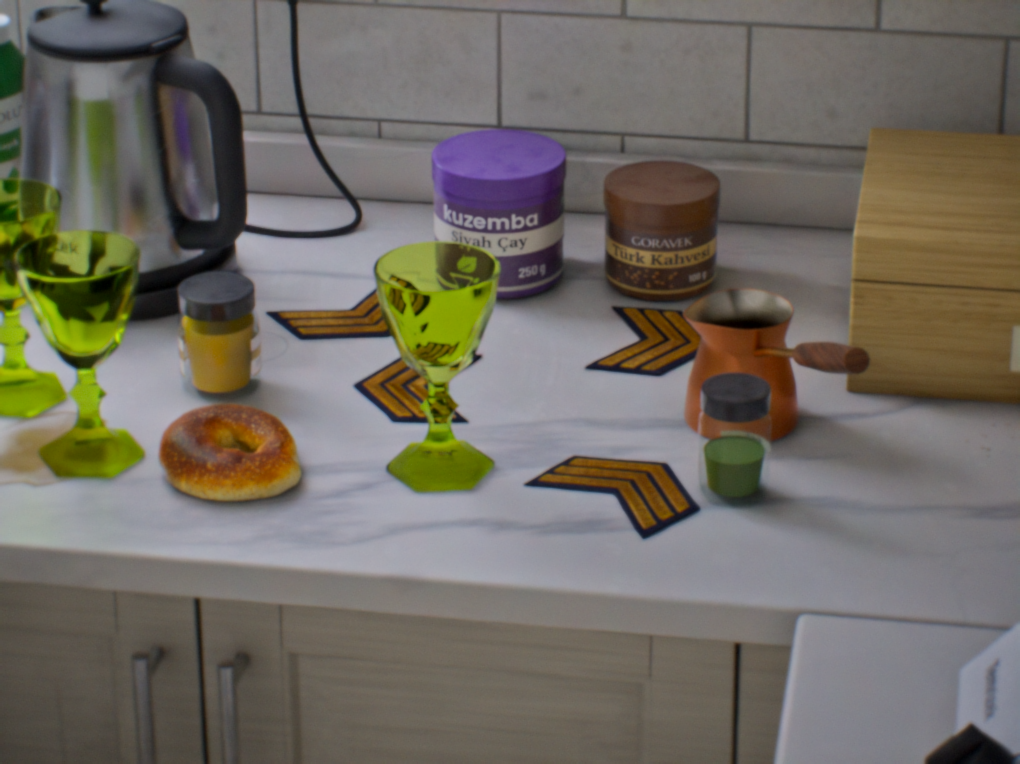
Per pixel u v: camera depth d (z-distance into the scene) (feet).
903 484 6.463
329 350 7.089
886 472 6.514
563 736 6.359
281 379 6.945
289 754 6.497
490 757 6.413
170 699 6.483
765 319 6.723
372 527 6.291
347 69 7.877
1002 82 7.595
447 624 6.286
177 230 7.236
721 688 6.239
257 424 6.548
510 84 7.818
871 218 6.799
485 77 7.822
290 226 7.780
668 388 6.897
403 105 7.894
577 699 6.333
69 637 6.491
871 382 6.854
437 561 6.158
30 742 6.599
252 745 6.498
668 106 7.770
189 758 6.540
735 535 6.256
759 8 7.617
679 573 6.110
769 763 6.297
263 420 6.562
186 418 6.547
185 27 7.196
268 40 7.879
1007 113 7.624
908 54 7.602
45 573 6.241
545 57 7.770
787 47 7.648
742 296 6.732
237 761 6.356
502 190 7.205
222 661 6.275
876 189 6.958
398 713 6.406
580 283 7.443
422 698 6.390
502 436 6.676
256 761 6.514
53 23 7.172
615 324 7.220
